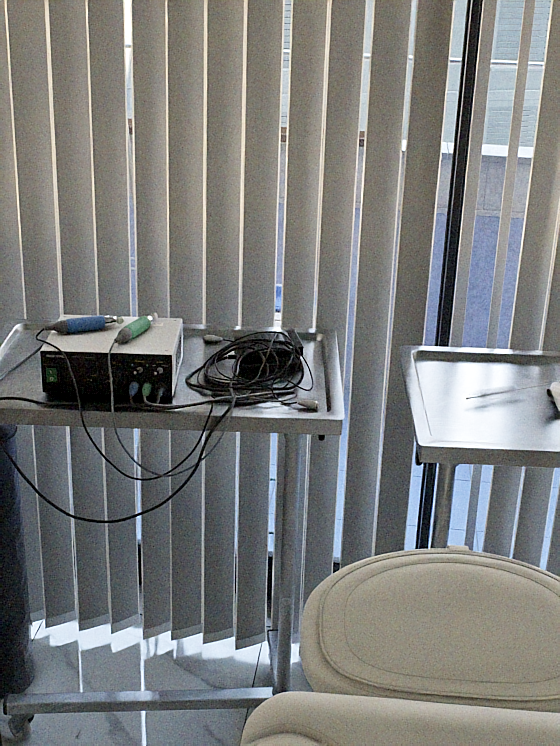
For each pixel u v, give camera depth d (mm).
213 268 2368
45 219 2391
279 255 4177
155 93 2250
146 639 2821
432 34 2134
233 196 2324
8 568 2447
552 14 2078
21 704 2388
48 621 2790
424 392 2054
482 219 4031
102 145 2285
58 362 1999
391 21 2134
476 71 2195
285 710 1266
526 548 2562
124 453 2606
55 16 2188
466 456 1822
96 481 2648
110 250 2385
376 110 2197
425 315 2390
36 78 2267
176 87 2221
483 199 4003
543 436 1893
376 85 2176
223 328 2353
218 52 2187
